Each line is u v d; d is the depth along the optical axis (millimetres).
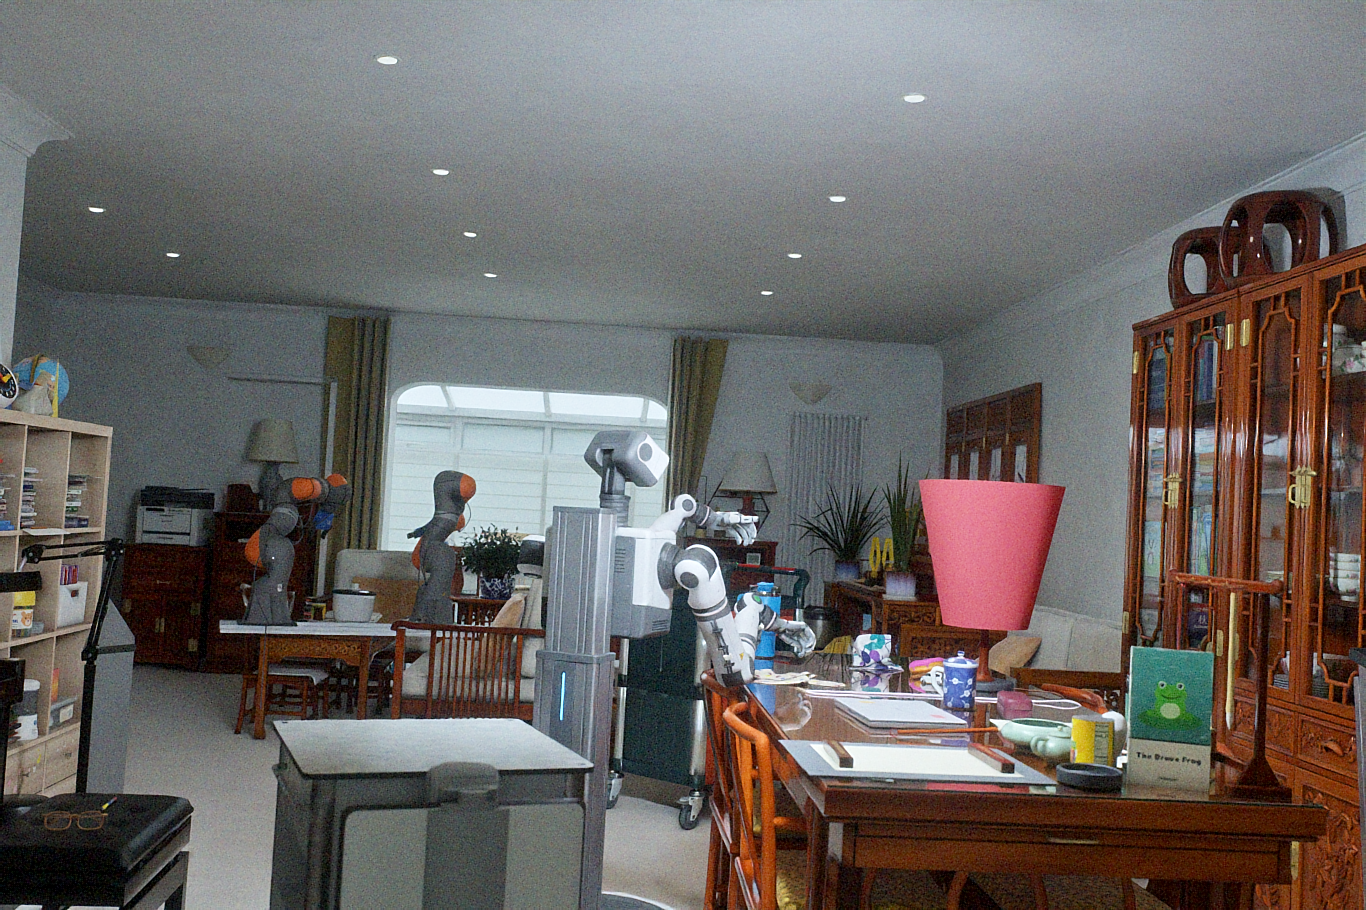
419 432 13976
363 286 8536
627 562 3235
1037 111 4241
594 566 3156
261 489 9261
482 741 2197
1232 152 4572
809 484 9838
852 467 9863
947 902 2779
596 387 9823
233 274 8339
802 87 4130
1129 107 4152
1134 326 5322
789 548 9762
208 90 4497
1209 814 2257
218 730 6990
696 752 5399
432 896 1836
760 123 4532
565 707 3144
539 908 1906
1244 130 4321
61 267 8431
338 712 7774
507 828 1884
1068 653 6431
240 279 8523
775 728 2856
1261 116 4170
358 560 8926
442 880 1839
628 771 5644
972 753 2555
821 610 8988
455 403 13804
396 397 9918
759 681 3542
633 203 5817
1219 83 3890
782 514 9864
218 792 5569
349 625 6992
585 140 4859
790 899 2828
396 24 3772
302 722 2286
